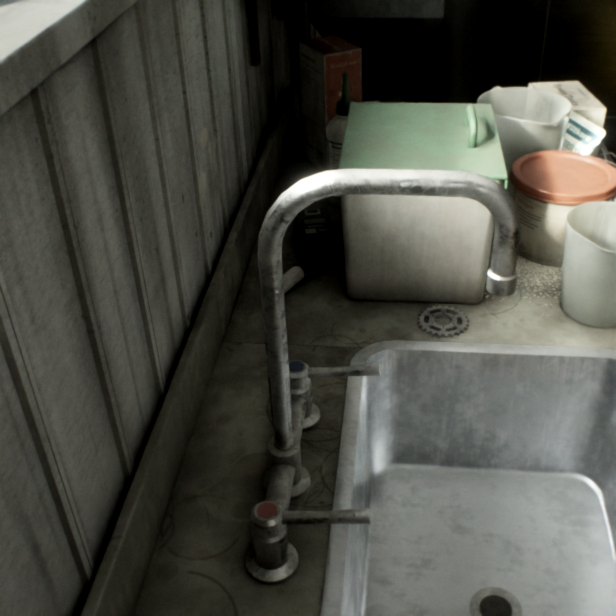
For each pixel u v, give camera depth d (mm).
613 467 1035
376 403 1061
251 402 954
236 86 1175
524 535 1020
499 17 2520
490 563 987
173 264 887
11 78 480
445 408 1068
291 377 874
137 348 773
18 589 535
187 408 885
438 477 1111
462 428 1083
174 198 880
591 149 1344
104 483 695
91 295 638
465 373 1033
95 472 673
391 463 1130
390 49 1649
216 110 1038
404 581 971
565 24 2493
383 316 1090
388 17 1554
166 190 837
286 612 713
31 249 540
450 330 1057
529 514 1048
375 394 1052
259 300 1135
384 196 1013
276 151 1439
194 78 941
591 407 1036
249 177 1308
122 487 742
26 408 537
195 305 991
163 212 841
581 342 1024
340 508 809
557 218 1126
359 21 1571
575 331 1044
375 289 1105
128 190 715
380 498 1084
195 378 916
